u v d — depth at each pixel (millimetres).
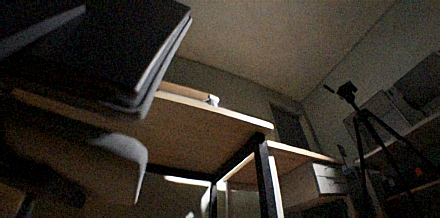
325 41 1671
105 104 161
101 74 143
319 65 1999
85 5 169
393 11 1065
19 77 106
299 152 754
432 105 788
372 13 1215
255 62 2056
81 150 148
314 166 786
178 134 620
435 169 291
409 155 934
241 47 1872
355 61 1635
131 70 167
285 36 1697
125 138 176
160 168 858
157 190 968
